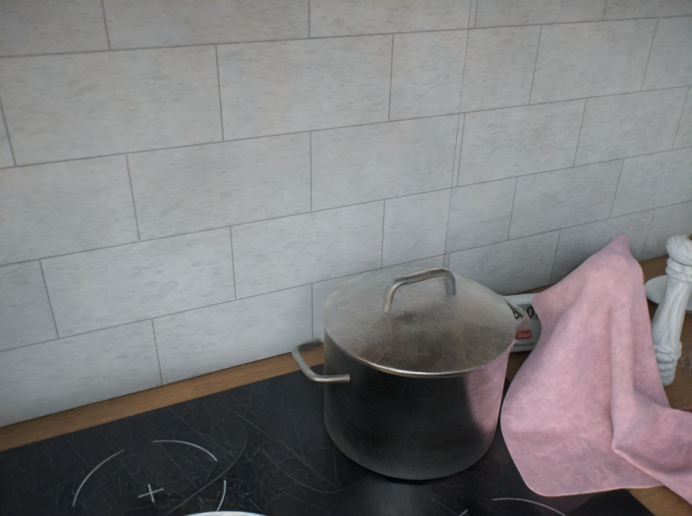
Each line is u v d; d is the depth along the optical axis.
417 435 0.626
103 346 0.733
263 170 0.718
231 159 0.696
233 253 0.750
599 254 0.695
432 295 0.669
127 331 0.737
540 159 0.892
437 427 0.622
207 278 0.751
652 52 0.890
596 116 0.900
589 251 1.029
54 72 0.584
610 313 0.685
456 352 0.602
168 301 0.742
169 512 0.620
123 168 0.650
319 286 0.827
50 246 0.655
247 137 0.692
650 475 0.676
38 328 0.689
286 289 0.807
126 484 0.650
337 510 0.626
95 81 0.602
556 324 0.732
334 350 0.639
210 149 0.681
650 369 0.742
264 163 0.715
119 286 0.708
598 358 0.724
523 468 0.674
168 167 0.670
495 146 0.846
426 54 0.740
